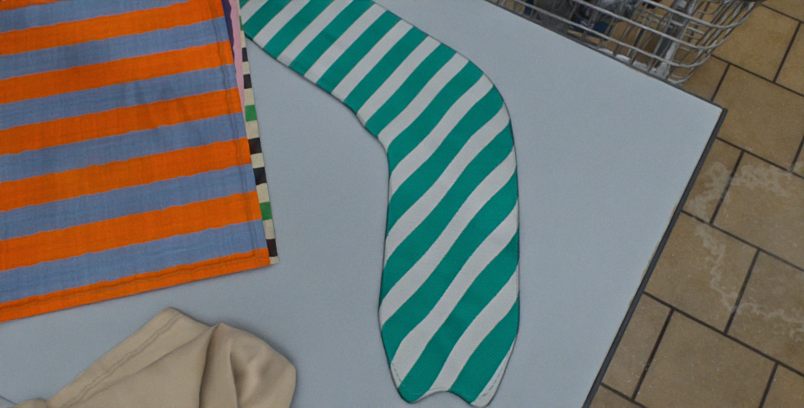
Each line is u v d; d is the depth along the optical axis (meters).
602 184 0.520
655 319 1.420
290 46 0.559
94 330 0.463
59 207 0.496
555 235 0.501
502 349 0.462
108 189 0.503
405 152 0.522
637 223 0.507
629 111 0.547
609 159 0.529
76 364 0.454
